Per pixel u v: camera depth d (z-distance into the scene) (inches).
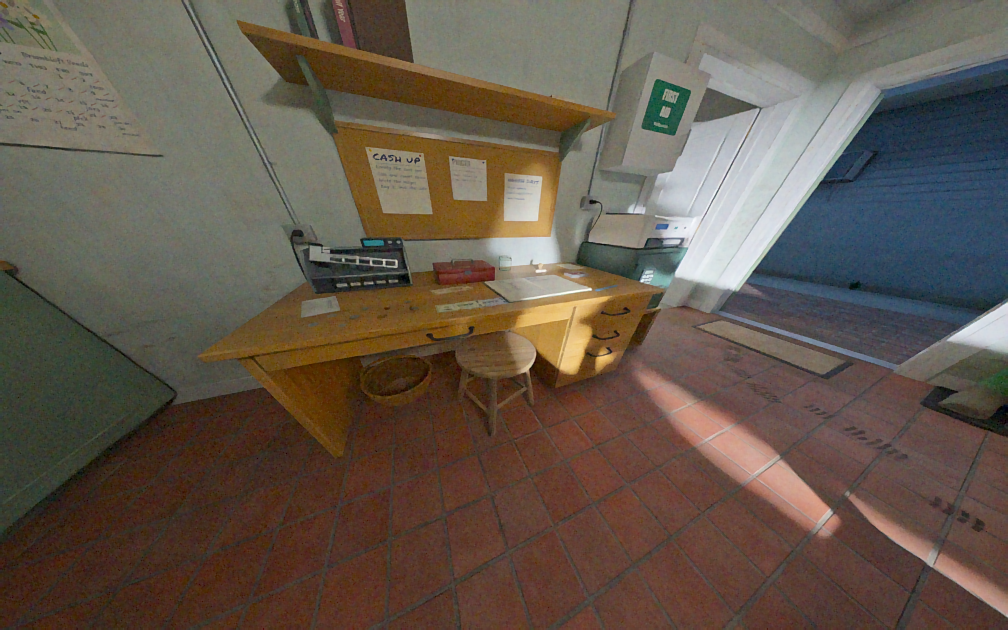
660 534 25.16
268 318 23.41
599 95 38.42
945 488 30.08
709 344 63.98
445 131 33.56
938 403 43.76
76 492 27.88
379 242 32.13
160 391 37.18
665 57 33.76
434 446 34.27
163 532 24.57
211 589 20.92
